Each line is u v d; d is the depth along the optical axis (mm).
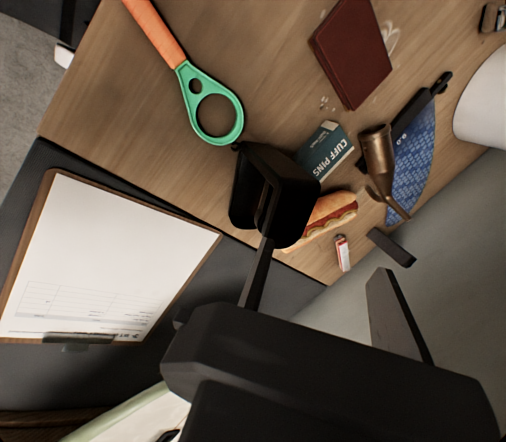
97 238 286
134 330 411
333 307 545
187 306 428
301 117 288
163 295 384
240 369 66
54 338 348
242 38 222
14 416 430
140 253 320
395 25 262
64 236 271
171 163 268
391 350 99
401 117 326
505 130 320
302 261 467
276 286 487
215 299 444
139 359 476
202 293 421
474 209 437
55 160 228
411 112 327
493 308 363
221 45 219
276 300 520
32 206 245
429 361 84
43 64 732
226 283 427
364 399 63
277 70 248
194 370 66
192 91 233
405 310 104
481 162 463
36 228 255
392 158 314
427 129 359
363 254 532
